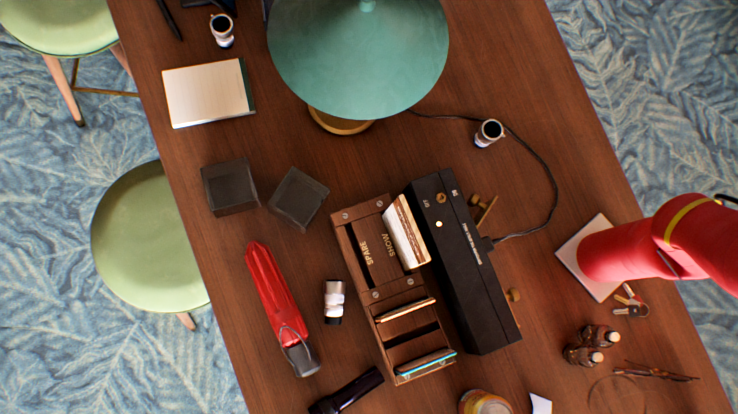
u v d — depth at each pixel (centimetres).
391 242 106.4
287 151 112.3
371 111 84.3
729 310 208.7
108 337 188.7
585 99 119.8
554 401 108.4
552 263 113.0
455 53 119.0
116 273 128.8
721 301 209.1
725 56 226.9
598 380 109.8
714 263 66.3
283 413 103.8
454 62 118.7
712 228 69.9
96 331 188.7
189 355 189.9
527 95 118.8
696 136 219.7
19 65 201.9
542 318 110.9
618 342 111.4
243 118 112.7
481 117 117.1
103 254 129.5
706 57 226.1
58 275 190.7
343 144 113.6
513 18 121.6
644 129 218.4
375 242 106.1
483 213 106.3
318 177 112.0
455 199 104.0
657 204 213.5
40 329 187.3
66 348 187.0
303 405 104.3
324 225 110.4
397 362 102.7
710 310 208.1
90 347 187.7
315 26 81.0
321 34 80.7
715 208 75.1
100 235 130.2
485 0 121.8
